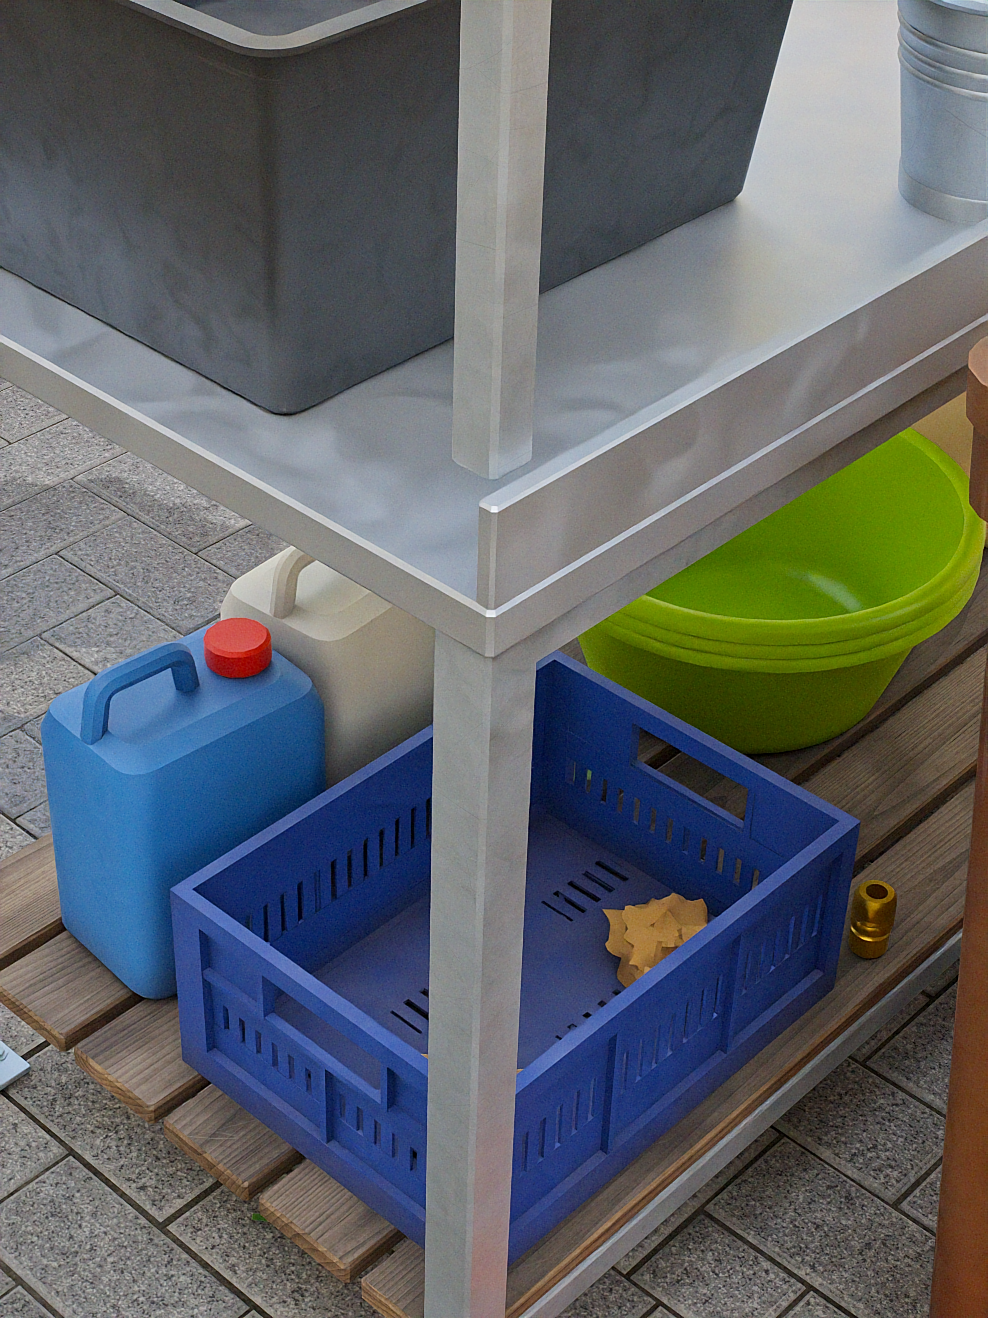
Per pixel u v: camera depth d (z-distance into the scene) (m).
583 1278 1.594
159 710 1.670
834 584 2.154
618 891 1.848
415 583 1.152
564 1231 1.586
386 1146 1.561
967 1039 1.409
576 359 1.323
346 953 1.783
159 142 1.200
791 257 1.433
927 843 1.921
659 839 1.835
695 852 1.811
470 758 1.200
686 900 1.756
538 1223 1.566
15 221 1.348
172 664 1.664
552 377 1.306
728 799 1.960
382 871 1.776
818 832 1.701
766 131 1.585
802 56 1.695
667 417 1.162
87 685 1.699
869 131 1.590
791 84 1.651
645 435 1.154
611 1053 1.547
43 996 1.753
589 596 1.180
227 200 1.184
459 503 1.198
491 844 1.234
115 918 1.717
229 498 1.235
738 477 1.241
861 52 1.703
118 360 1.309
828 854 1.662
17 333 1.331
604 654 1.976
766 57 1.428
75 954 1.791
